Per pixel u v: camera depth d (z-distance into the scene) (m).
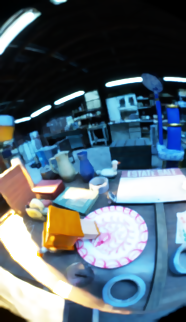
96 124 3.962
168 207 0.353
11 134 0.160
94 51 1.283
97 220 0.397
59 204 0.510
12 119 0.147
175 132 0.808
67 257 0.267
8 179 0.436
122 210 0.405
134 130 3.141
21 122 4.695
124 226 0.341
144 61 1.759
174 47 0.909
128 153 1.945
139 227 0.309
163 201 0.369
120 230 0.330
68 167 0.713
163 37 0.714
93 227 0.317
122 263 0.205
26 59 1.011
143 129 3.262
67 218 0.287
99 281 0.172
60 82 3.760
